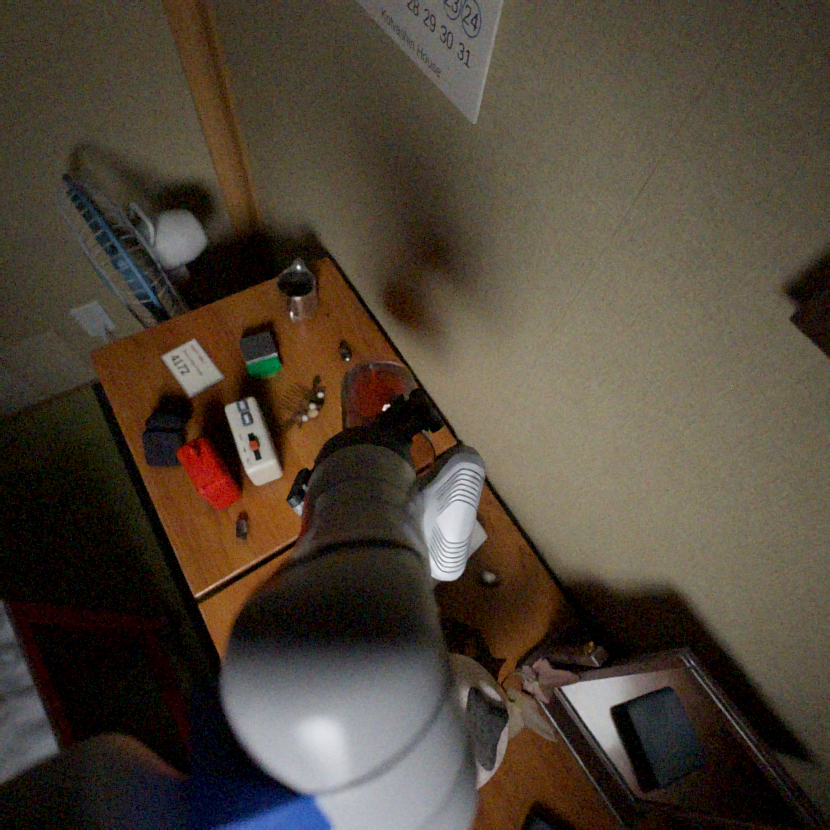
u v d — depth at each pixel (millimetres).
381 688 132
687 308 340
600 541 584
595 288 405
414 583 161
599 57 311
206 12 902
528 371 549
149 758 154
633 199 337
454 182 505
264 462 676
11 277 1151
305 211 981
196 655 1271
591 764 613
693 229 310
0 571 1304
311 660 132
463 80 419
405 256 684
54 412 1507
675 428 400
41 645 1242
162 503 705
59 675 1051
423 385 858
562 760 623
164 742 1185
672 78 280
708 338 336
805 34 223
